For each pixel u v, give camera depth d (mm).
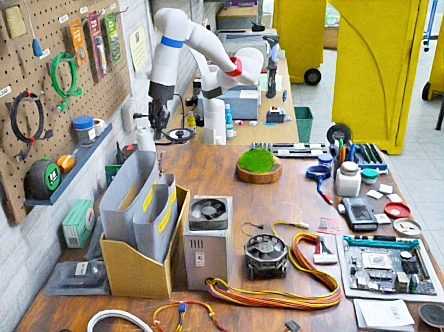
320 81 4973
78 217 1006
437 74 4082
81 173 1137
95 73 1171
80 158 982
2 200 793
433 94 4266
